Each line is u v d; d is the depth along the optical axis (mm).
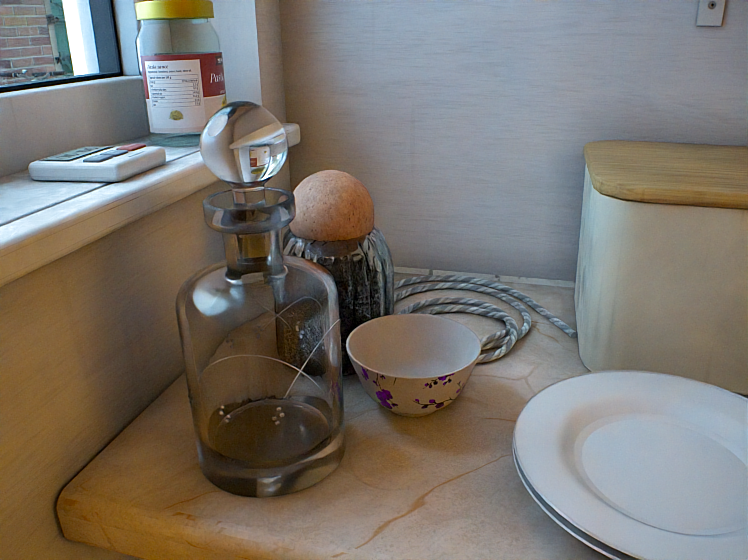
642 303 448
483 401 461
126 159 406
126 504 362
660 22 547
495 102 612
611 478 360
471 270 687
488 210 656
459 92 617
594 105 589
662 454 379
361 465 395
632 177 437
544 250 657
